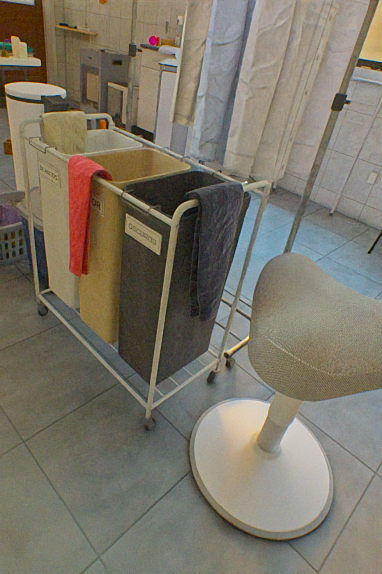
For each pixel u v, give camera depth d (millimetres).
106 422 1277
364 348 769
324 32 1046
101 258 1144
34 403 1299
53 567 935
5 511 1020
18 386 1346
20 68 2823
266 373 768
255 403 1387
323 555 1037
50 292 1785
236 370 1548
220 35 996
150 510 1070
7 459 1132
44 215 1339
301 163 1332
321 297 868
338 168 3010
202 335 1273
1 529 985
